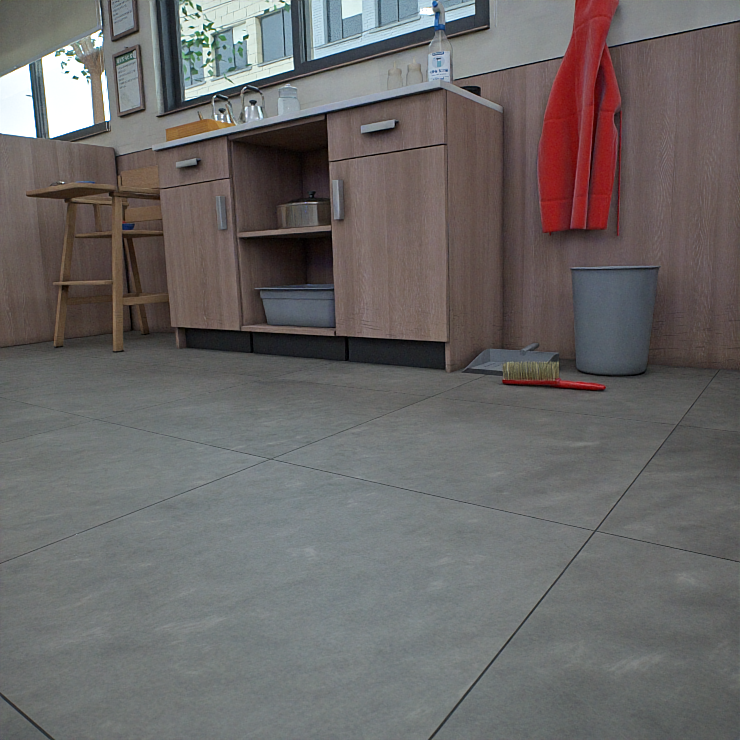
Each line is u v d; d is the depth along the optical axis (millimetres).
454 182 1891
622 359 1790
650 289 1762
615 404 1480
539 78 2046
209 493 991
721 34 1725
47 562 769
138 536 838
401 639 591
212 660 568
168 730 481
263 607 655
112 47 3348
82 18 3437
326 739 468
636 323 1767
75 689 531
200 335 2724
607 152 1873
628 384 1699
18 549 807
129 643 597
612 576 692
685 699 494
